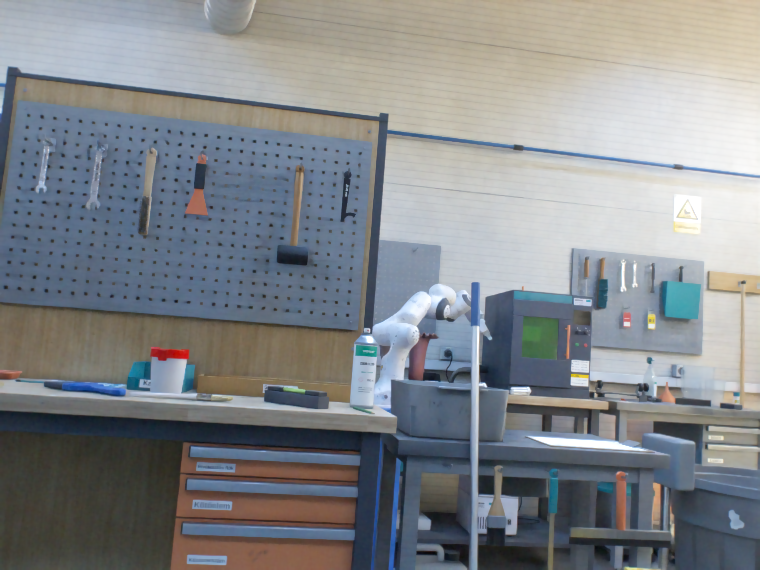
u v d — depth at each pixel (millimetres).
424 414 1943
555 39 4564
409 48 4406
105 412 1536
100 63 4106
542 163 4465
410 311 3225
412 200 4312
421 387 1943
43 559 1993
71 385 1661
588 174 4506
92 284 2069
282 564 1615
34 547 1992
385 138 2267
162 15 4189
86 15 4121
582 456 1931
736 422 3785
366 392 1820
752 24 4798
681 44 4700
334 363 2171
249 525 1596
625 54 4630
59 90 2127
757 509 2036
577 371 3692
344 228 2199
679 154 4618
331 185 2207
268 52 4265
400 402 2098
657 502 4360
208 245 2131
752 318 4581
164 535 2048
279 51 4277
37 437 2022
